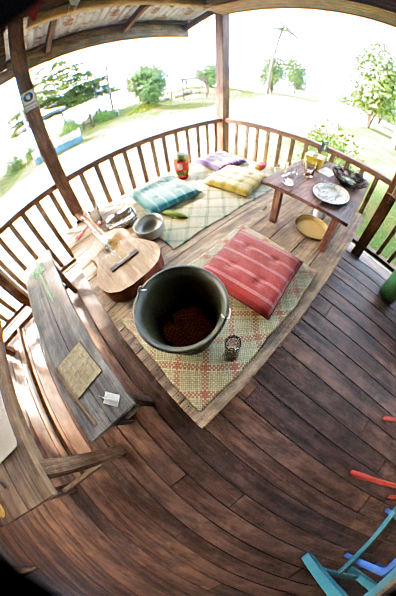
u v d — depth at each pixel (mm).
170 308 841
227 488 780
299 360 1173
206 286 742
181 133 3684
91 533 482
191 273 728
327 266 1028
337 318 1315
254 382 1113
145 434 941
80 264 1059
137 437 927
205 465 857
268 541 552
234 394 708
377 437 847
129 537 530
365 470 739
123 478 776
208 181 1409
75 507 582
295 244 1112
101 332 1273
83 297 1425
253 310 857
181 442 927
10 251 951
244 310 892
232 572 402
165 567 407
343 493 681
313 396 1048
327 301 1390
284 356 1191
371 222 1315
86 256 1092
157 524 622
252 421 992
